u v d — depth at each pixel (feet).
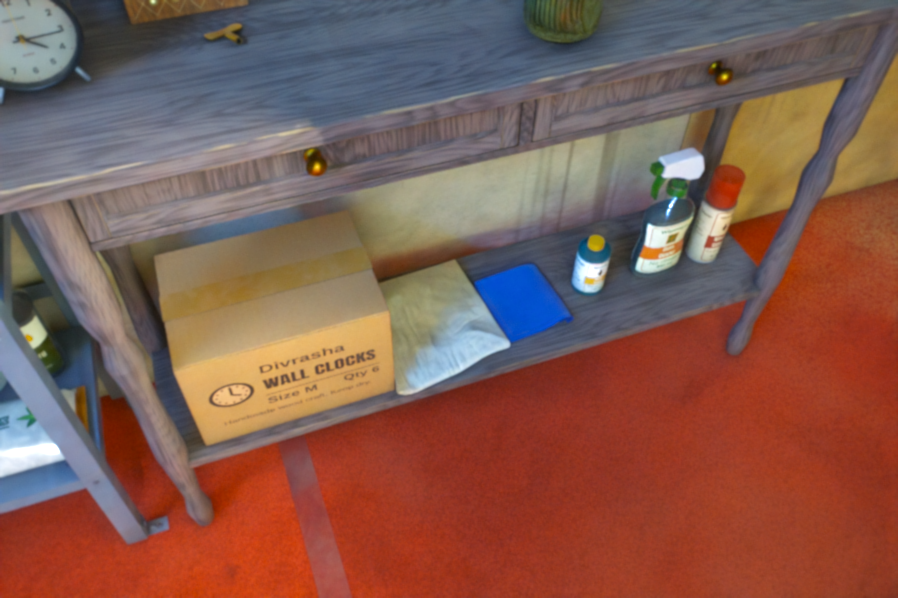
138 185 2.599
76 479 3.673
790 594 4.096
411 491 4.441
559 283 4.607
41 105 2.529
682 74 3.118
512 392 4.886
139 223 2.692
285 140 2.475
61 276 2.691
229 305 3.612
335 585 4.086
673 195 4.216
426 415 4.768
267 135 2.448
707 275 4.667
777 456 4.623
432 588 4.087
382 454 4.591
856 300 5.424
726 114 4.507
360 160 2.849
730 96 3.299
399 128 2.812
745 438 4.699
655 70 2.821
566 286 4.592
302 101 2.565
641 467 4.562
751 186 5.628
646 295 4.557
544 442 4.660
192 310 3.585
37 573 4.106
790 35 2.936
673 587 4.110
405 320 4.365
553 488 4.467
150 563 4.149
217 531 4.270
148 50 2.744
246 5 2.950
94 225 2.631
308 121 2.497
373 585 4.092
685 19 2.934
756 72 3.254
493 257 4.735
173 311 3.580
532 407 4.817
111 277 4.159
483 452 4.610
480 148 3.000
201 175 2.658
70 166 2.338
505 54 2.763
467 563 4.176
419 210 4.611
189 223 2.767
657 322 4.440
